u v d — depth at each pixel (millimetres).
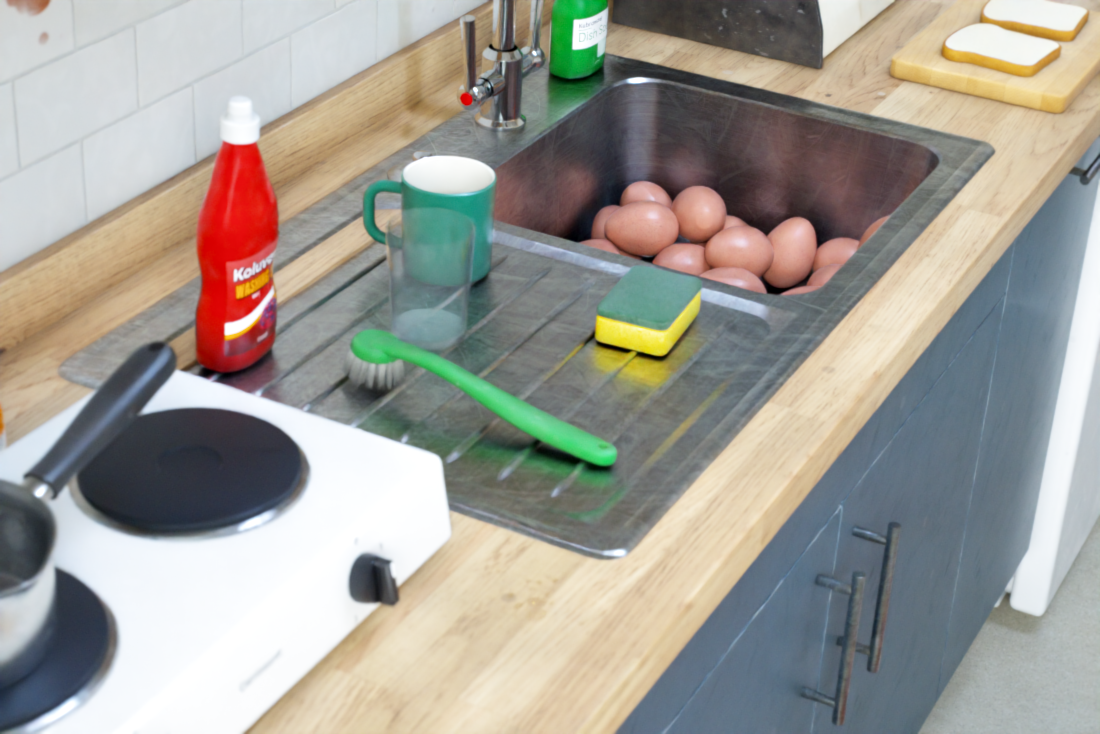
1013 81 2280
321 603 1335
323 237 1905
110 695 1200
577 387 1698
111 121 1761
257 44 1926
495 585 1443
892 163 2195
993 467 2498
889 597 1980
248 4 1896
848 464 1885
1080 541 3057
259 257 1652
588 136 2239
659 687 1564
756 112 2248
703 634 1628
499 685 1346
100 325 1742
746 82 2300
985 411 2373
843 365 1744
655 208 2189
